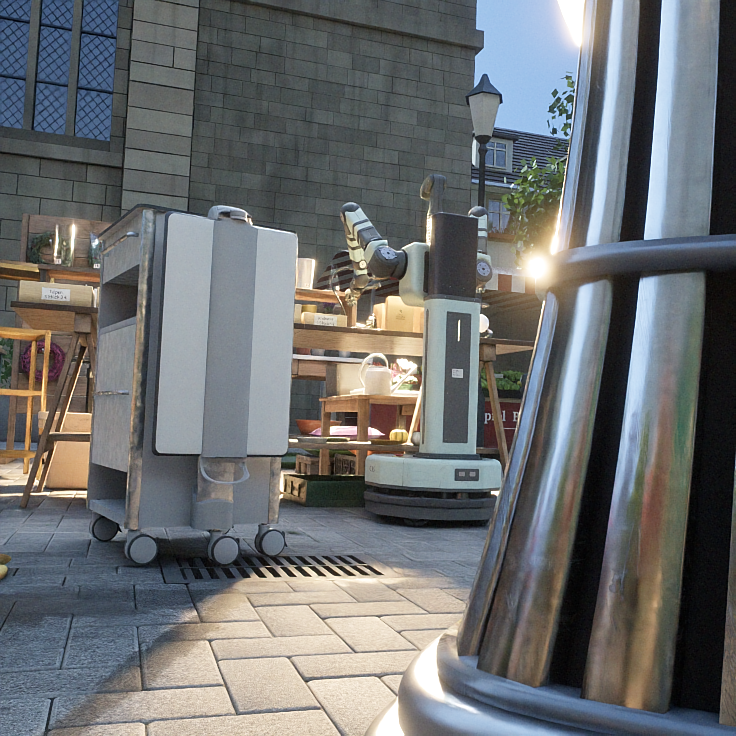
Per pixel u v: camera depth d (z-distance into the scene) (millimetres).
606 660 375
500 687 390
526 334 13058
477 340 2906
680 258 393
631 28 434
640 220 437
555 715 373
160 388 1796
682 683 378
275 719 938
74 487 3649
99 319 2229
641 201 439
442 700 402
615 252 410
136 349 1868
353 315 3783
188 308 1838
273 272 1959
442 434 2827
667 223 405
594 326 418
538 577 405
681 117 410
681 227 401
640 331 402
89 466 2202
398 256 2997
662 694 361
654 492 383
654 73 446
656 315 400
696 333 389
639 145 434
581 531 406
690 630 382
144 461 1871
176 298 1824
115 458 1981
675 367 390
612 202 425
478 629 441
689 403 384
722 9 415
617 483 392
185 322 1833
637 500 385
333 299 3879
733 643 354
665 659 364
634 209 431
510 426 10069
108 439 2056
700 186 400
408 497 2765
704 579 384
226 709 966
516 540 422
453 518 2732
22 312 2956
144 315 1877
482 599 442
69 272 3421
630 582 379
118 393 1908
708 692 372
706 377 395
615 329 421
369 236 3042
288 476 3575
